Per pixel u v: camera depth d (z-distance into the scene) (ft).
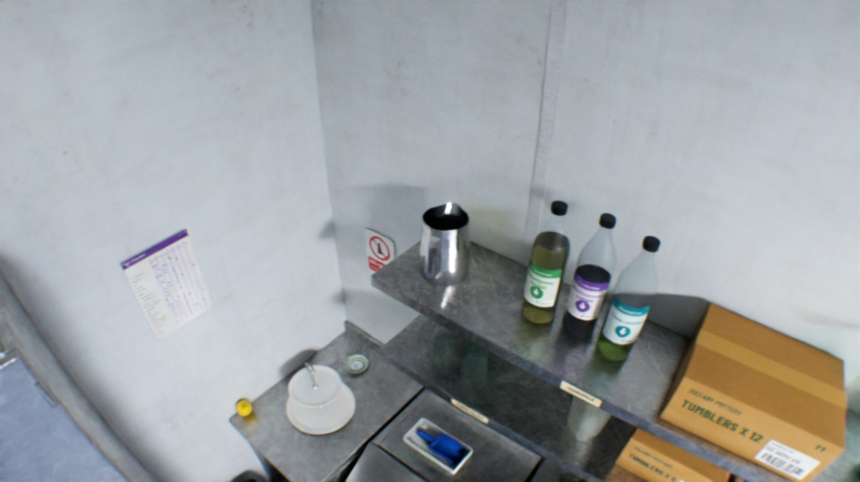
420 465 4.779
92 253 3.231
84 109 2.815
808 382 2.229
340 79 4.293
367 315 5.999
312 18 4.143
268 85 4.077
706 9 2.165
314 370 4.922
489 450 4.939
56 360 2.969
